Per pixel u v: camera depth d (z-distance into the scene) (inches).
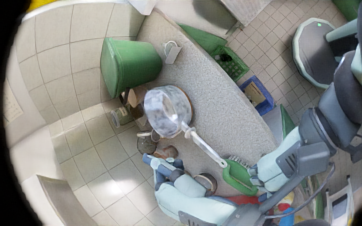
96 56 14.09
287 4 23.89
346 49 8.77
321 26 15.31
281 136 19.33
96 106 22.47
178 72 14.74
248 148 12.46
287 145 4.36
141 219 14.84
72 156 13.42
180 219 3.38
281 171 4.21
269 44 34.06
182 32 12.96
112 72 10.51
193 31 25.15
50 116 11.26
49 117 11.06
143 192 18.96
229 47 42.75
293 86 33.61
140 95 17.87
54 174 8.12
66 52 8.67
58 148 11.55
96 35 11.27
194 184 4.07
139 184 19.58
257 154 12.00
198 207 3.24
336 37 10.59
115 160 19.47
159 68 15.69
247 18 27.84
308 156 1.98
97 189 13.54
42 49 4.36
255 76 39.88
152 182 21.44
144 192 19.08
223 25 32.29
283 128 21.15
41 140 8.58
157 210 17.89
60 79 10.25
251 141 12.02
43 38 3.63
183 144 18.77
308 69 22.54
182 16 20.33
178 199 3.58
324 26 14.60
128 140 23.75
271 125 27.16
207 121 14.58
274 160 4.62
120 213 13.28
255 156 12.21
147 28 15.51
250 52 39.01
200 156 17.43
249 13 25.69
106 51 10.53
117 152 20.69
